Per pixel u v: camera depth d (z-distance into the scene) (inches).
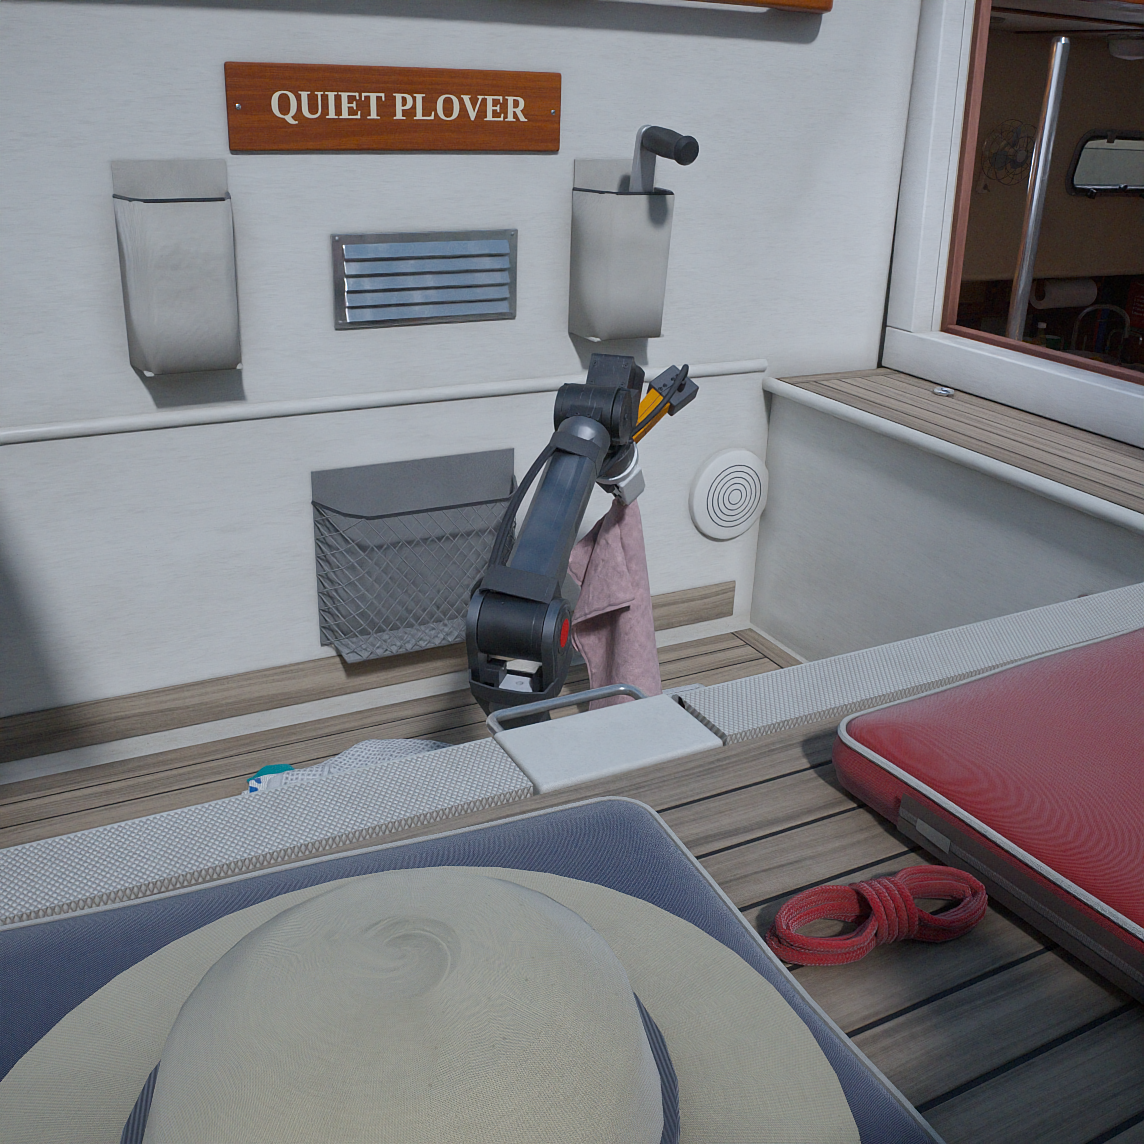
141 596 58.98
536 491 43.91
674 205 65.32
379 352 60.33
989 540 58.88
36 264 51.30
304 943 15.06
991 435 61.50
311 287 57.47
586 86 60.38
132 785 58.12
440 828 27.22
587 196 61.15
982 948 23.80
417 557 61.75
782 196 68.46
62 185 50.66
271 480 60.05
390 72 55.22
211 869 25.58
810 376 73.16
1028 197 78.21
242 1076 13.29
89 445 55.16
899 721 28.47
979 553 59.62
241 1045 13.60
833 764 29.09
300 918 15.66
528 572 40.86
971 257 131.22
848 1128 16.74
